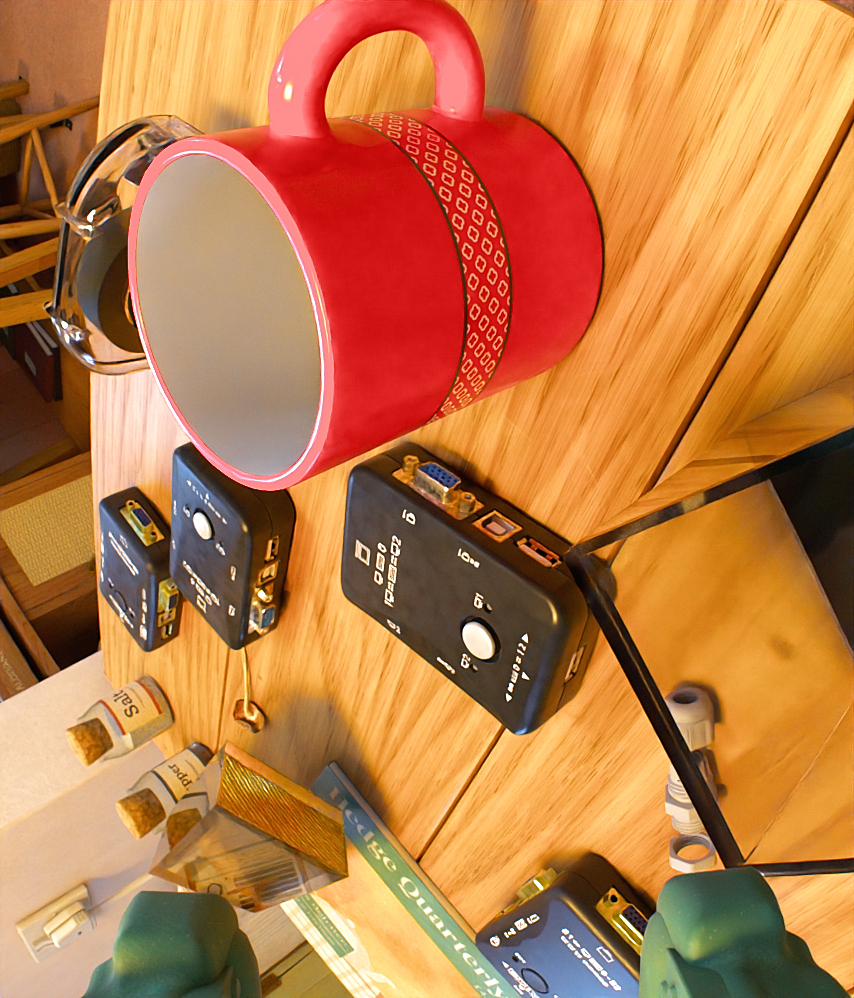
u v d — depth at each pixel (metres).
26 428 2.123
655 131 0.191
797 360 0.189
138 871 0.884
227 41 0.284
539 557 0.255
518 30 0.204
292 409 0.223
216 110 0.304
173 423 0.422
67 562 1.384
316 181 0.157
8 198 2.426
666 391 0.218
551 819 0.324
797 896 0.248
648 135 0.192
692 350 0.208
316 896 0.530
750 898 0.099
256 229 0.221
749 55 0.167
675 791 0.251
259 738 0.499
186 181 0.188
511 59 0.209
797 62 0.160
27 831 0.624
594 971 0.300
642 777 0.279
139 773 0.709
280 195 0.151
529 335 0.204
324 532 0.359
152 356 0.209
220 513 0.361
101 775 0.657
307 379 0.233
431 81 0.230
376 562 0.292
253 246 0.223
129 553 0.465
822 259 0.175
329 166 0.161
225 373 0.221
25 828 0.618
